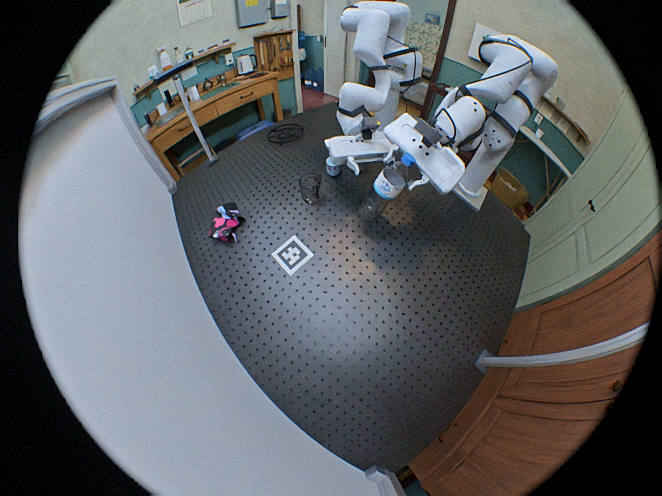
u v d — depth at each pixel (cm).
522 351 43.1
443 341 37.3
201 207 55.7
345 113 45.8
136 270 19.0
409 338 38.2
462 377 31.5
